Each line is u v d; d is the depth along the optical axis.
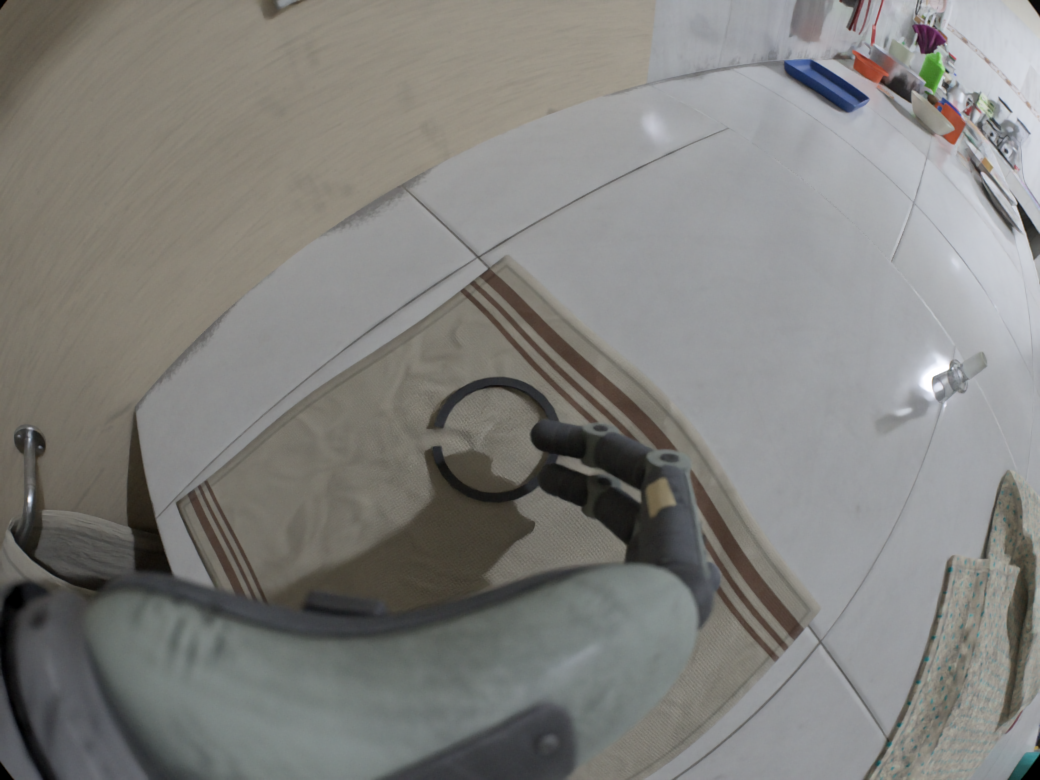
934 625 0.116
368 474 0.194
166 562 0.333
